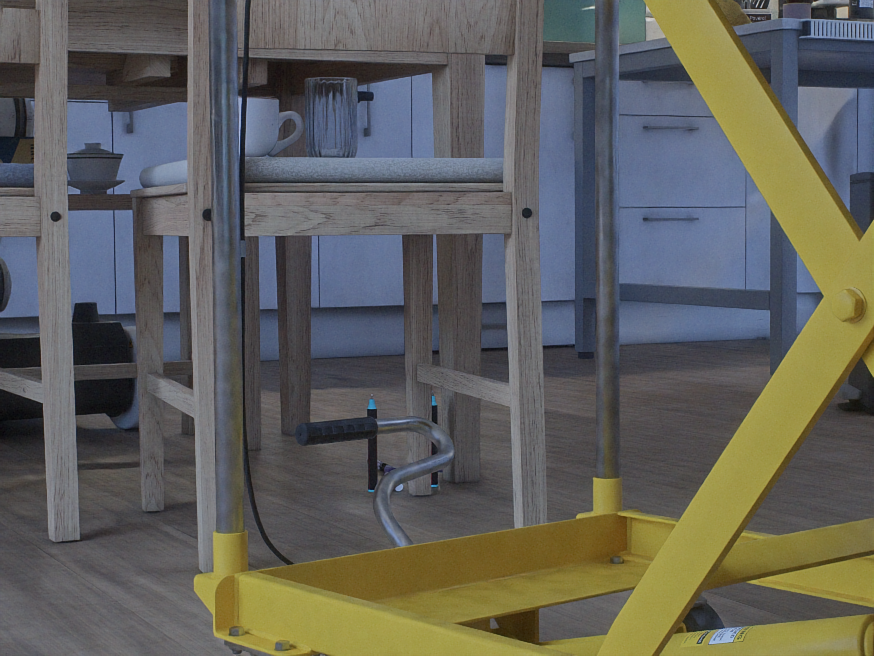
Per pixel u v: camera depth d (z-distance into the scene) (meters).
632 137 5.509
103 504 2.509
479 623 1.337
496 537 1.431
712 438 3.210
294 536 2.242
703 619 1.453
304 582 1.307
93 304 3.352
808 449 3.048
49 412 2.202
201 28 1.975
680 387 4.184
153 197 2.306
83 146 4.734
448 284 2.668
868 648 1.077
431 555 1.386
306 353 3.301
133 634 1.716
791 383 0.899
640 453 3.011
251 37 2.000
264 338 5.063
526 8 2.093
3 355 3.194
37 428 3.445
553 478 2.727
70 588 1.934
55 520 2.201
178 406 2.176
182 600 1.868
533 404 2.128
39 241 2.217
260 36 2.002
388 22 2.039
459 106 2.642
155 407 2.422
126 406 3.348
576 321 5.083
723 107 0.936
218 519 1.279
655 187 5.556
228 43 1.256
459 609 1.327
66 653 1.642
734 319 5.797
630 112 5.501
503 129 5.303
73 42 2.382
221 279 1.265
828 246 0.887
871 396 3.551
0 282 3.433
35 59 2.180
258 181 2.074
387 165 2.117
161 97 2.651
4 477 2.784
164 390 2.274
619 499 1.534
